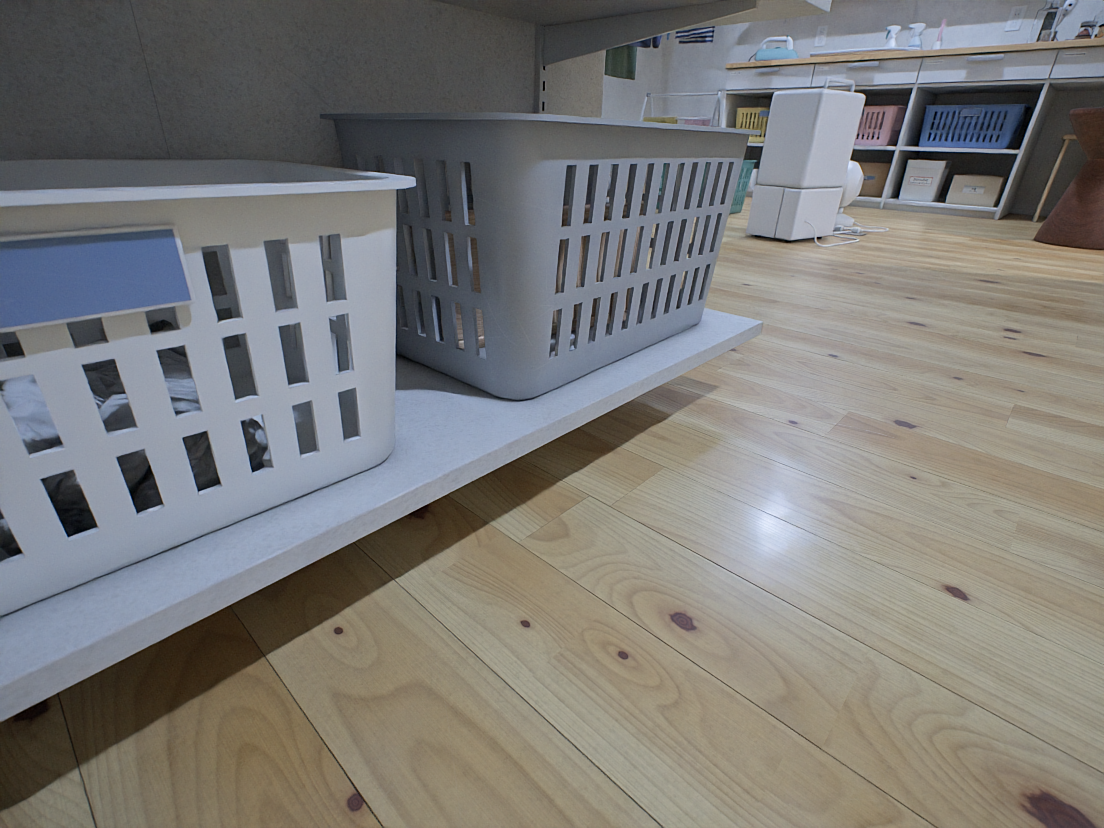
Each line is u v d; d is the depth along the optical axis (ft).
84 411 0.861
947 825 1.017
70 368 0.826
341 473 1.261
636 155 1.618
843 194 8.482
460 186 1.448
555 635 1.381
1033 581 1.602
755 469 2.114
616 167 1.579
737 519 1.829
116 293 0.814
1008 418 2.581
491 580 1.547
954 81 9.929
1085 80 8.883
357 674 1.267
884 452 2.259
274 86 1.763
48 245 0.744
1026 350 3.476
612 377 1.888
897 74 10.451
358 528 1.184
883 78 10.614
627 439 2.301
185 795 1.027
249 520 1.144
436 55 2.126
